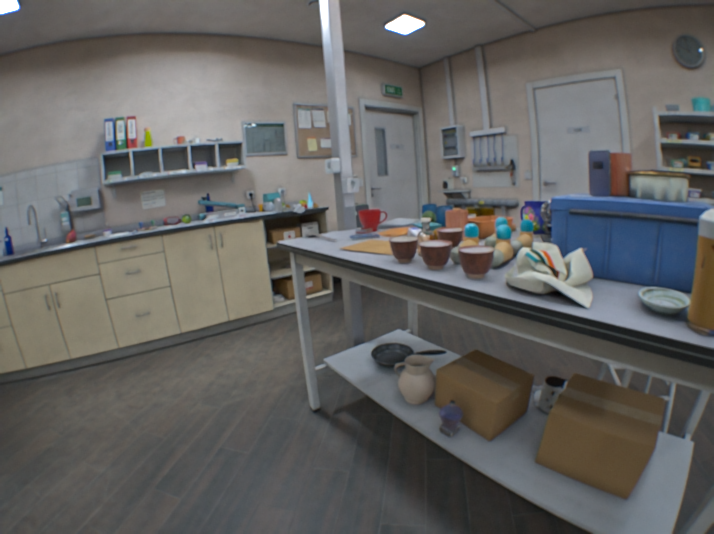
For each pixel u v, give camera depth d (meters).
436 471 1.066
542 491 0.650
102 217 2.310
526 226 0.830
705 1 0.985
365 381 1.325
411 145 4.244
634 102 2.015
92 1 1.474
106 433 1.260
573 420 0.659
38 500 0.726
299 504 0.966
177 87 2.497
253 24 2.526
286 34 2.833
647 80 1.838
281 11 2.366
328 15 1.348
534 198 3.130
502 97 3.176
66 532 0.640
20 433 1.080
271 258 3.248
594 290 0.495
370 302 2.999
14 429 1.092
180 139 2.505
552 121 2.771
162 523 0.821
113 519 0.781
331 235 1.419
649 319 0.350
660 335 0.303
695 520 0.209
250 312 2.596
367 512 0.918
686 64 1.432
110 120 2.032
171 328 2.242
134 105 2.315
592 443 0.611
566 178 2.791
